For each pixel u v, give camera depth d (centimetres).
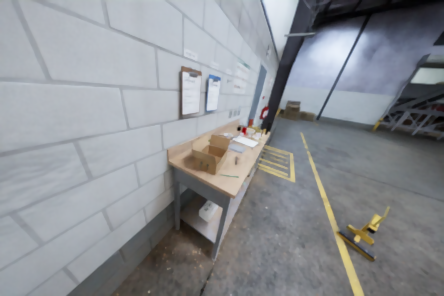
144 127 72.6
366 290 111.8
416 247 153.9
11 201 40.5
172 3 64.1
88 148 53.2
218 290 100.8
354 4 797.3
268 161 308.5
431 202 239.0
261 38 195.8
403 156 475.4
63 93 42.6
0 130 35.0
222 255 122.4
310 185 241.3
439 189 286.4
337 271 121.9
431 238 167.9
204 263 115.1
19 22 32.6
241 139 159.2
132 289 95.8
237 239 137.3
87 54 44.5
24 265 47.8
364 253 137.8
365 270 125.5
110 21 46.8
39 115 39.8
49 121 41.9
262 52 223.5
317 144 480.9
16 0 31.5
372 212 197.4
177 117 92.7
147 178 86.6
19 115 36.8
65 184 50.6
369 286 114.5
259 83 277.5
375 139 689.3
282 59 433.7
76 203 55.8
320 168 308.5
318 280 114.0
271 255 127.4
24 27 33.4
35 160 42.1
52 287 58.0
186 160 100.3
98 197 62.9
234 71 150.5
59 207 51.2
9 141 36.7
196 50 88.0
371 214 193.4
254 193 203.7
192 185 96.1
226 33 112.3
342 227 166.6
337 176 283.8
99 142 55.9
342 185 254.2
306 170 291.3
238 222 155.2
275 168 282.6
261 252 128.7
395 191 257.7
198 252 122.2
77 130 48.5
